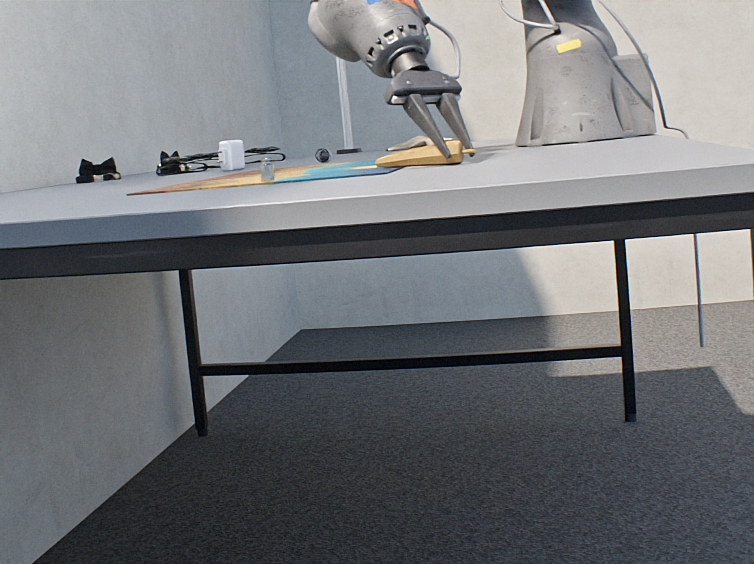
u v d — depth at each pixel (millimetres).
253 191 1087
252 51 4012
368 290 4276
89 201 1216
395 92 1282
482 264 4158
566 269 4076
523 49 4093
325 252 862
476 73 4142
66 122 2361
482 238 830
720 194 773
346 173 1270
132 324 2622
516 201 812
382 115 4240
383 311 4263
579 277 4064
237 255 881
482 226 830
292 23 4320
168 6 3114
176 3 3188
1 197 1687
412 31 1332
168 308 2882
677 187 781
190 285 2849
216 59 3544
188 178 1789
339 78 2713
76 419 2255
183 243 893
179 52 3176
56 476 2130
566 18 1752
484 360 2649
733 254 3913
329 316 4319
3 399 1958
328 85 4291
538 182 808
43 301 2167
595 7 4018
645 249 3998
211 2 3546
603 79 1699
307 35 4306
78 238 907
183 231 882
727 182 772
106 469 2374
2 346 1979
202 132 3325
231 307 3449
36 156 2201
